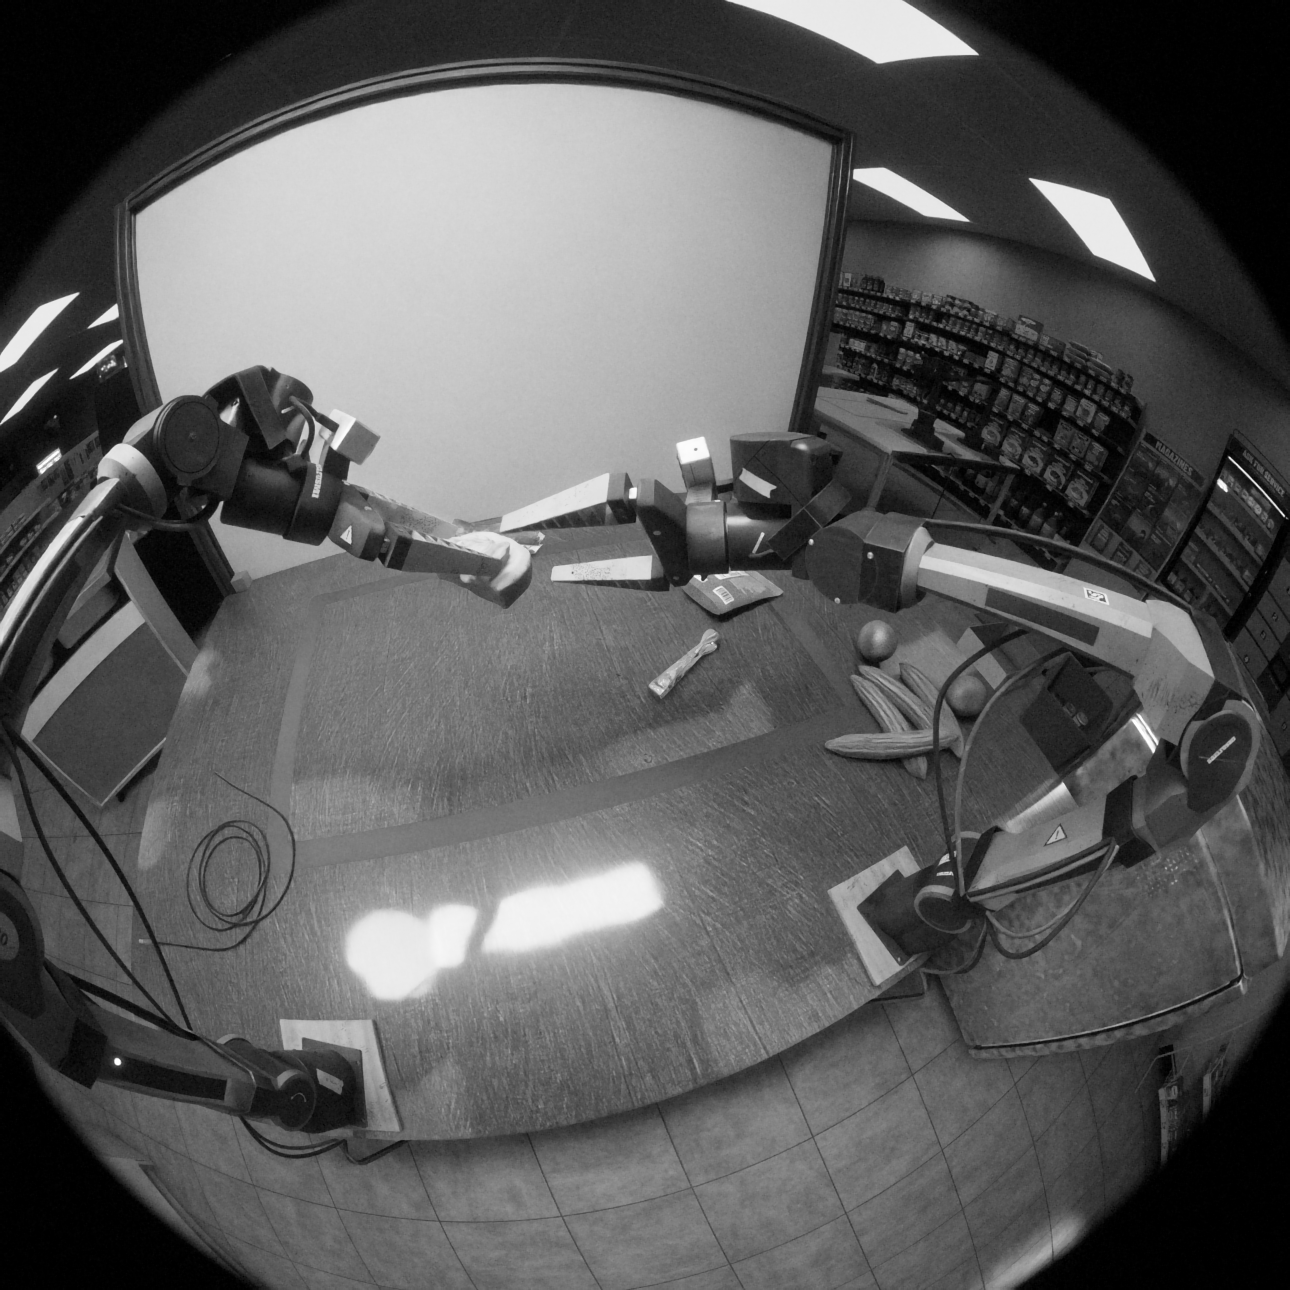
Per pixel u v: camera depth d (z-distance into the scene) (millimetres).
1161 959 228
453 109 270
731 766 546
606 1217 441
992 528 215
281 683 597
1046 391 1923
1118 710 1224
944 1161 422
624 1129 629
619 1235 399
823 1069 714
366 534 248
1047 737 1280
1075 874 183
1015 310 1983
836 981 360
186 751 482
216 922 326
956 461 1689
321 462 248
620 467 962
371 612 721
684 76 273
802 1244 327
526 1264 297
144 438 108
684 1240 384
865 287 3128
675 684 632
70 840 709
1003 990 591
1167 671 106
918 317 2728
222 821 421
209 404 142
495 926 398
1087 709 1339
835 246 609
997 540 2669
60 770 608
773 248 633
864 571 251
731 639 704
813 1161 528
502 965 370
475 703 596
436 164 357
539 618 720
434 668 637
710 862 460
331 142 229
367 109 201
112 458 93
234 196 209
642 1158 572
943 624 1871
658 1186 513
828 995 350
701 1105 673
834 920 408
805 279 699
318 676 612
